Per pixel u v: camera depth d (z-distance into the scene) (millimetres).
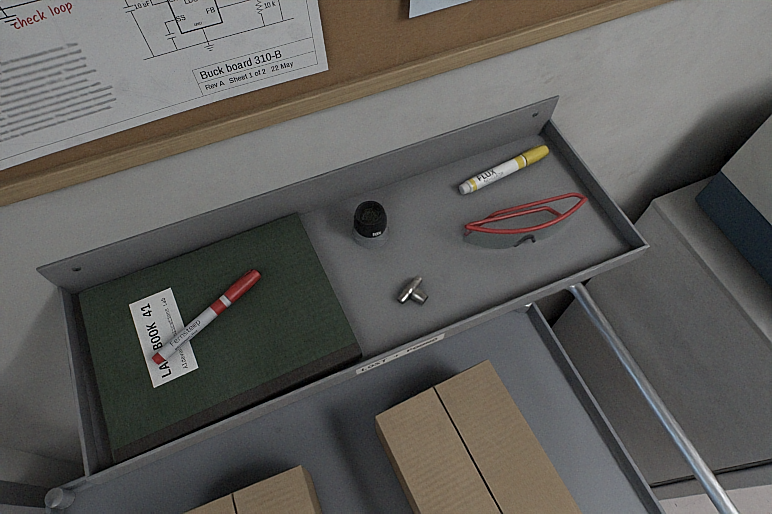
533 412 812
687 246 961
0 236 480
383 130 573
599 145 815
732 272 926
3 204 432
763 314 888
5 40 334
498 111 632
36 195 438
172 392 516
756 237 885
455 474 668
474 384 723
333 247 615
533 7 500
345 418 804
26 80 359
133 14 352
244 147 510
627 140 840
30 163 418
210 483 759
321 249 613
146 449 491
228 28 387
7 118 375
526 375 840
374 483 761
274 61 425
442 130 617
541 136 699
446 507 650
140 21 358
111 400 512
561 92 653
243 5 377
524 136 695
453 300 584
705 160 1059
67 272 550
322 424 800
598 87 678
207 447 783
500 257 611
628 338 1243
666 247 1018
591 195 654
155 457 496
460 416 702
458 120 614
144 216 533
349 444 786
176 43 381
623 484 765
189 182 519
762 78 853
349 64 466
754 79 845
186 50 388
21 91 364
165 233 562
